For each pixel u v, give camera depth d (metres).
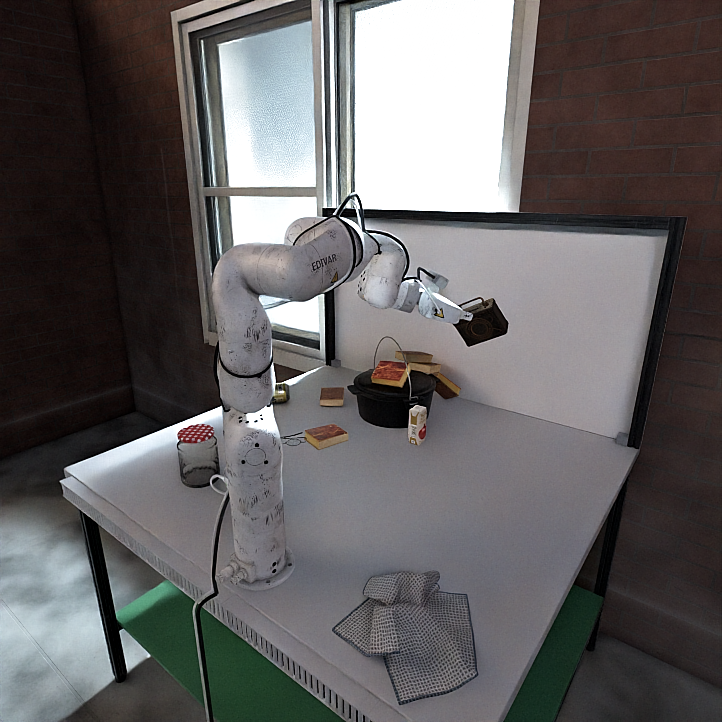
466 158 1.941
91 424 3.196
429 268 1.690
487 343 1.629
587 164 1.375
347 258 0.819
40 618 1.768
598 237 1.349
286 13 1.918
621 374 1.401
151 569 1.995
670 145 1.252
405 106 1.865
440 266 1.663
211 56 2.178
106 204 2.970
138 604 1.535
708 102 1.187
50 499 2.448
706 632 1.499
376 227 1.779
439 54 1.739
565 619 1.479
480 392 1.691
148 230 2.769
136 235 2.856
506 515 1.115
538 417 1.585
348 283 1.924
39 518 2.306
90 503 1.165
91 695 1.498
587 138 1.359
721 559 1.422
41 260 2.786
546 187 1.454
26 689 1.516
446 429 1.515
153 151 2.558
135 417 3.330
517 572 0.949
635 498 1.526
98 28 2.576
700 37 1.166
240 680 1.296
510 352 1.588
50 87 2.657
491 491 1.203
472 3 1.632
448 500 1.169
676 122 1.233
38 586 1.910
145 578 1.949
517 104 1.447
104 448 2.931
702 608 1.488
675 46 1.197
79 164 2.842
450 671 0.740
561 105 1.377
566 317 1.454
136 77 2.488
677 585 1.515
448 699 0.712
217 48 2.142
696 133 1.215
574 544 1.023
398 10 1.780
